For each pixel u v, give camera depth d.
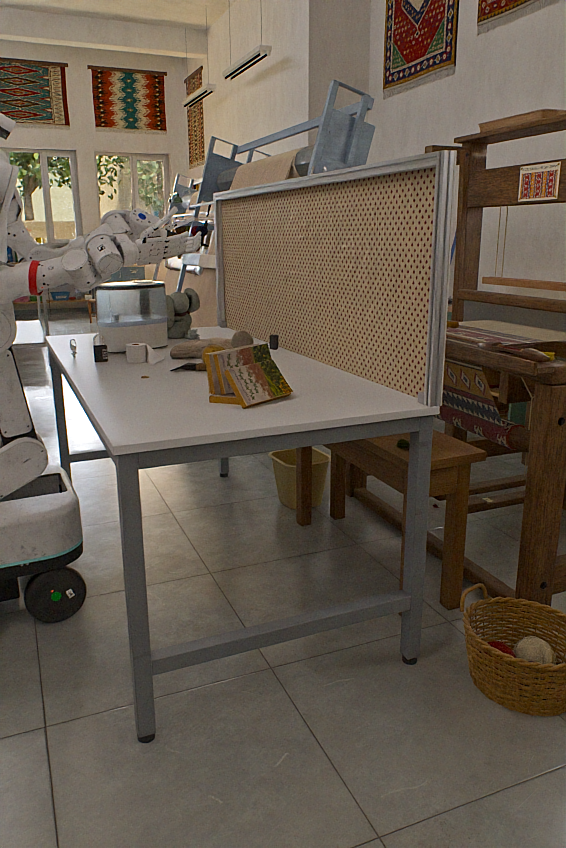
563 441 1.937
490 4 4.148
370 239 1.921
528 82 3.947
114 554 2.569
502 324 2.698
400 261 1.795
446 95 4.652
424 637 2.031
